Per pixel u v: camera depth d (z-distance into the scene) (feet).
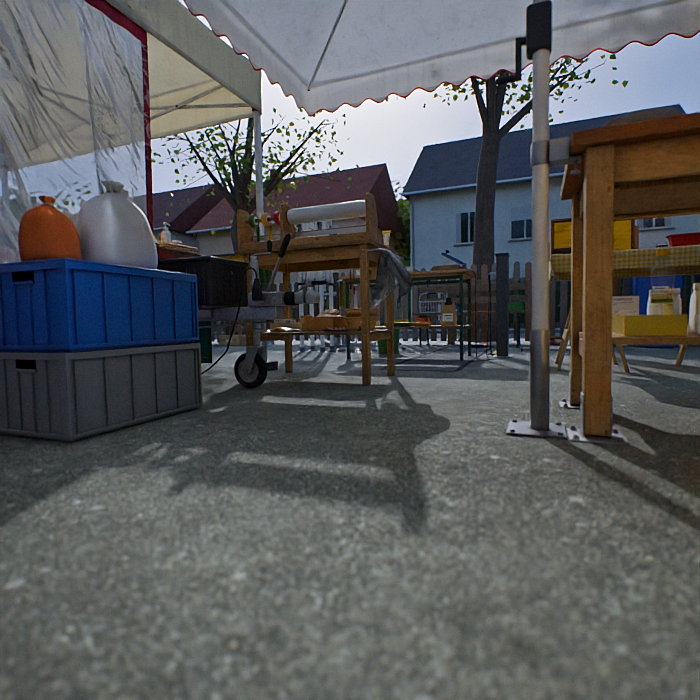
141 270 5.409
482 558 2.252
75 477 3.578
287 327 9.538
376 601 1.924
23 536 2.586
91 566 2.249
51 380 4.681
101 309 4.921
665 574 2.082
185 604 1.930
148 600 1.963
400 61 9.546
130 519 2.784
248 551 2.366
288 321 9.570
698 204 5.210
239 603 1.929
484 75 9.062
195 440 4.640
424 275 13.478
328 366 11.961
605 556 2.248
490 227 23.486
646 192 4.656
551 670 1.530
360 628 1.757
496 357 13.505
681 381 8.050
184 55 8.644
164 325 5.797
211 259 7.666
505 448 4.139
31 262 4.661
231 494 3.158
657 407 5.834
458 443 4.335
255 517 2.778
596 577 2.069
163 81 11.612
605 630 1.719
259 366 8.108
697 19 7.736
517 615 1.816
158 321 5.701
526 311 17.843
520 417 5.409
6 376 4.948
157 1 8.048
